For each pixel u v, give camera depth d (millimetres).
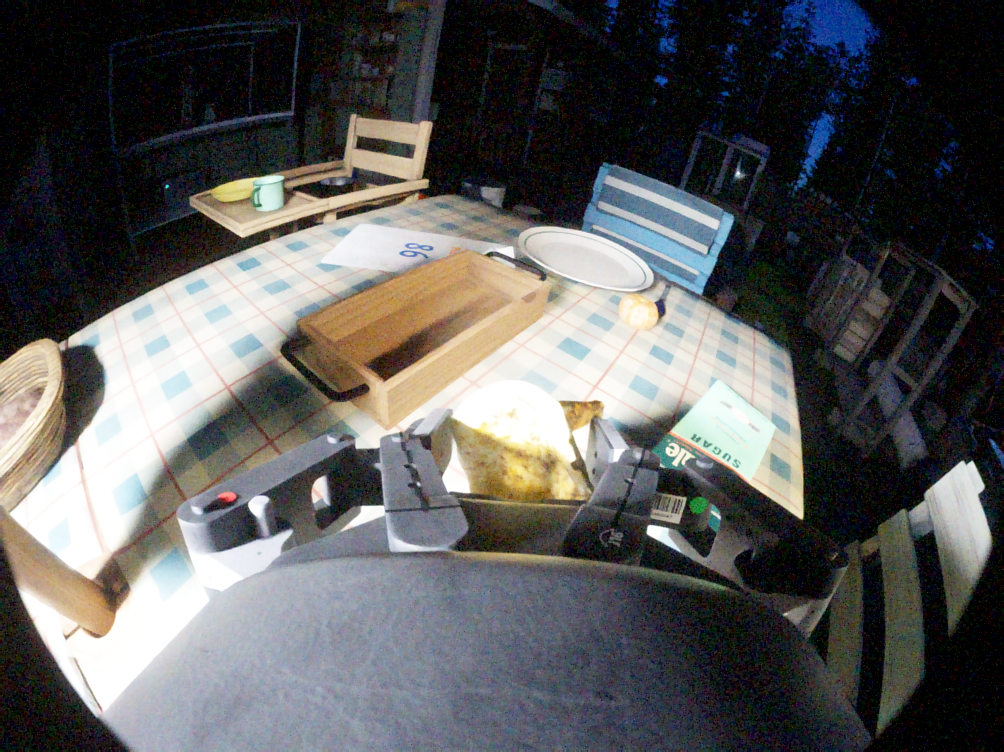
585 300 557
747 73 12264
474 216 771
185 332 353
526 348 437
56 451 184
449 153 4545
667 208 920
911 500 1337
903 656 170
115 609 138
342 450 97
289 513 77
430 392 342
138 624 138
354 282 487
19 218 600
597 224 1069
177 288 411
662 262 1029
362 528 64
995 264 1781
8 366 168
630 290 565
